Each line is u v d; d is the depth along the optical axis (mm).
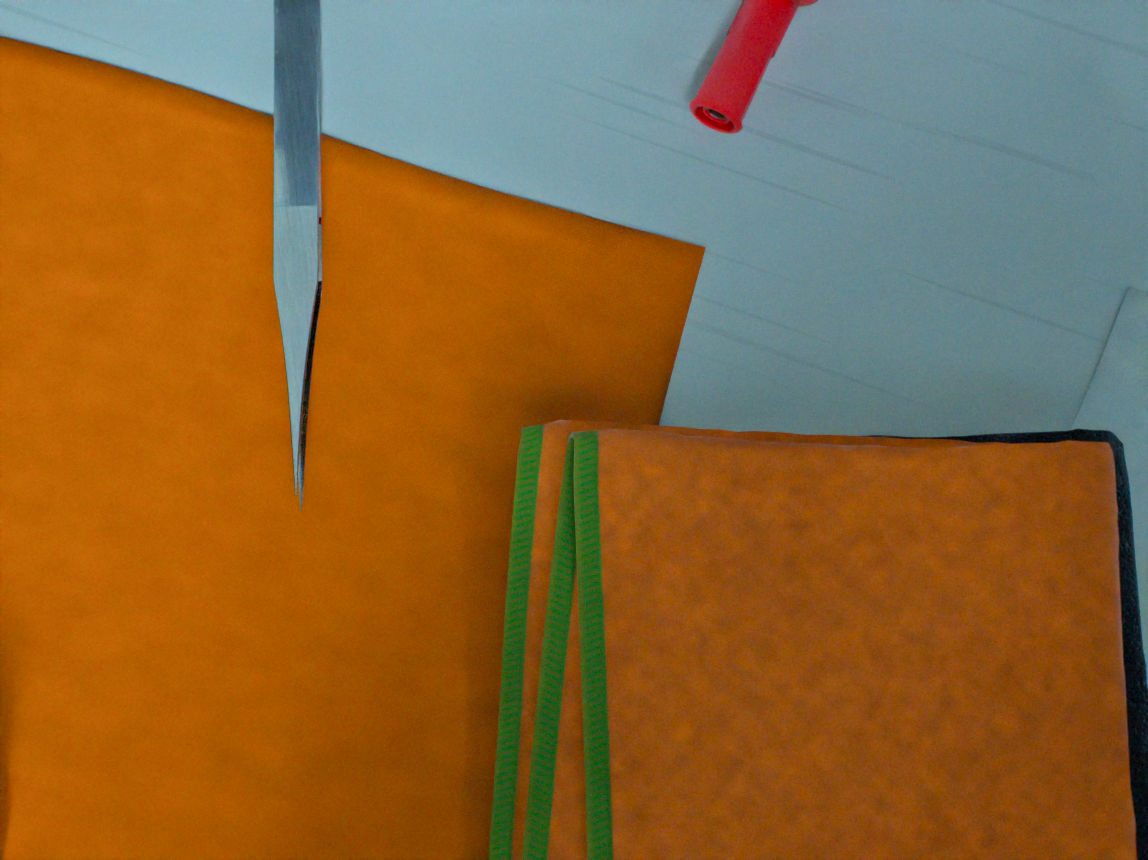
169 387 478
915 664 452
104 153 491
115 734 459
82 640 464
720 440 459
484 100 496
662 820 443
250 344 480
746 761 447
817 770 446
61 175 489
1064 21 503
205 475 473
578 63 499
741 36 487
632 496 457
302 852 453
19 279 483
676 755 447
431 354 480
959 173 493
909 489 457
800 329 483
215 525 470
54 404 476
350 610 466
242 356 480
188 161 490
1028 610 453
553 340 481
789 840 443
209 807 455
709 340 483
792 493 458
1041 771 446
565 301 483
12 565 467
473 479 473
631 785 445
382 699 461
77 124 492
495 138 494
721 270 487
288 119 487
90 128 492
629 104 496
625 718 448
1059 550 453
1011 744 447
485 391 478
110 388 478
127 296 483
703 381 480
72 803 455
